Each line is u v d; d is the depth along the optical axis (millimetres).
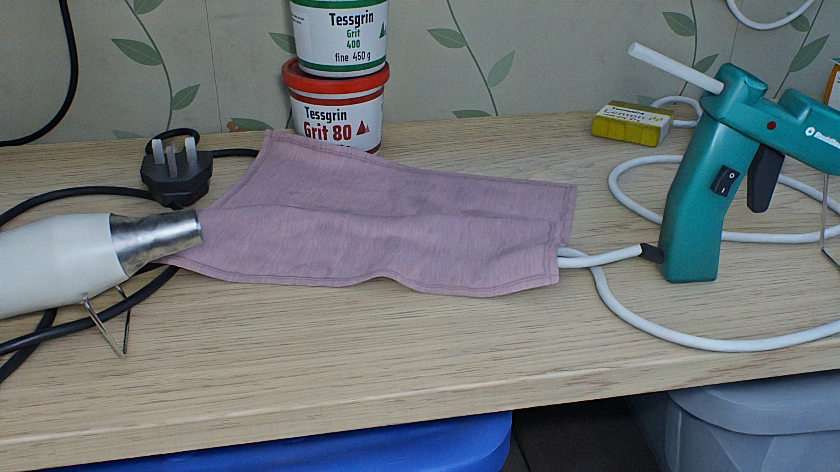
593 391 400
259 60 726
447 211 539
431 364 397
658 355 404
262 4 702
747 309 441
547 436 635
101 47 695
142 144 642
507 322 429
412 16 733
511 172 599
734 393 471
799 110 415
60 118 694
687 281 461
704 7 783
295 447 435
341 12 545
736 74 405
